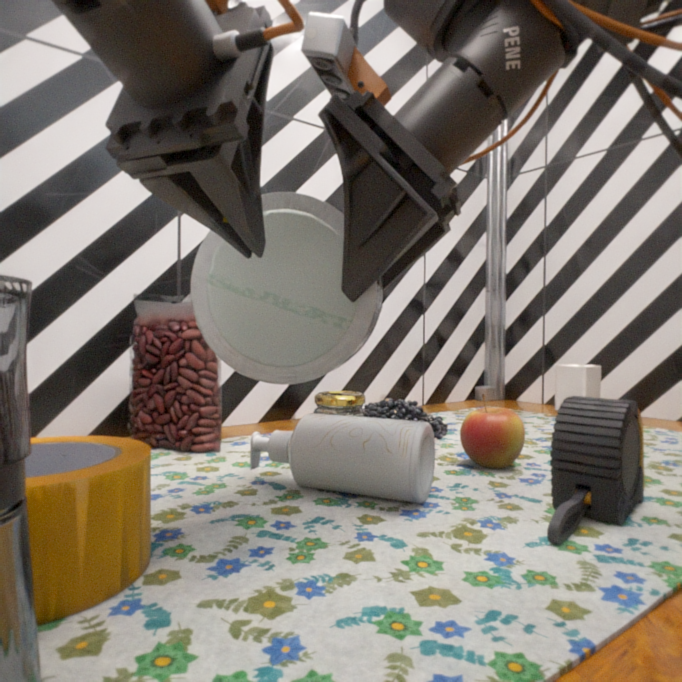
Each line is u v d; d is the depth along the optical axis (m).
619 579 0.265
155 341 0.549
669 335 0.797
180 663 0.195
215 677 0.188
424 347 0.937
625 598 0.247
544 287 0.967
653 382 0.815
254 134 0.302
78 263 0.593
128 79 0.242
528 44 0.314
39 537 0.219
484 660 0.199
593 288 0.892
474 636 0.215
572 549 0.303
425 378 0.940
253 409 0.730
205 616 0.224
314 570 0.271
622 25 0.285
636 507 0.379
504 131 1.025
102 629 0.216
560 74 0.942
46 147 0.572
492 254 1.033
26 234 0.562
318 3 0.787
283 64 0.752
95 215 0.603
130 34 0.221
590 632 0.219
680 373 0.785
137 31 0.221
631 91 0.843
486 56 0.318
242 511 0.359
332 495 0.395
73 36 0.586
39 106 0.567
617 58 0.281
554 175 0.951
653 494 0.411
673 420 0.792
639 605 0.241
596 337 0.888
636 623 0.231
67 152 0.584
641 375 0.830
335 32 0.323
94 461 0.301
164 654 0.200
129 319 0.627
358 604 0.239
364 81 0.352
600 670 0.198
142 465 0.264
